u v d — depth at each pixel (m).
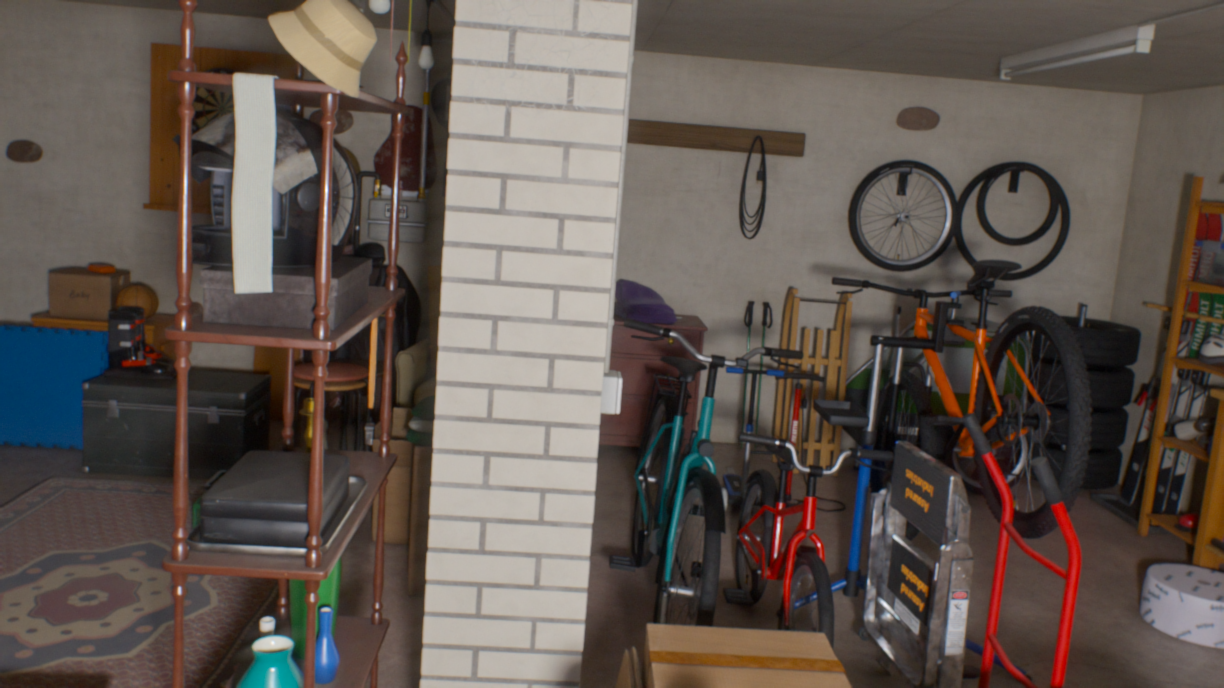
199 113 5.814
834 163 6.155
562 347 2.232
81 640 3.284
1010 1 3.590
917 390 4.038
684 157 6.102
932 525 3.081
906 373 4.180
